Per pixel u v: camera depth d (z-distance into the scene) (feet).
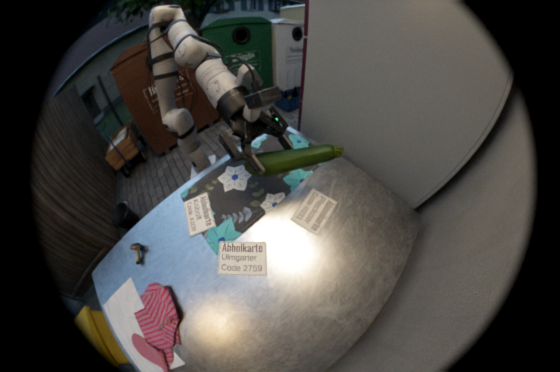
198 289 0.743
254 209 1.130
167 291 0.655
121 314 0.382
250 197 1.193
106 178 3.634
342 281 0.803
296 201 1.176
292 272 0.857
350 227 1.036
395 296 0.713
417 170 1.082
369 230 1.011
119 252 0.763
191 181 1.287
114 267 0.653
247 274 0.839
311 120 1.769
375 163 1.448
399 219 1.045
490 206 0.272
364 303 0.686
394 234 0.971
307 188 1.249
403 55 0.612
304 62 1.289
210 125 6.777
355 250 0.927
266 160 0.908
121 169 4.388
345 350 0.476
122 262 0.715
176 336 0.462
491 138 0.334
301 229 1.039
